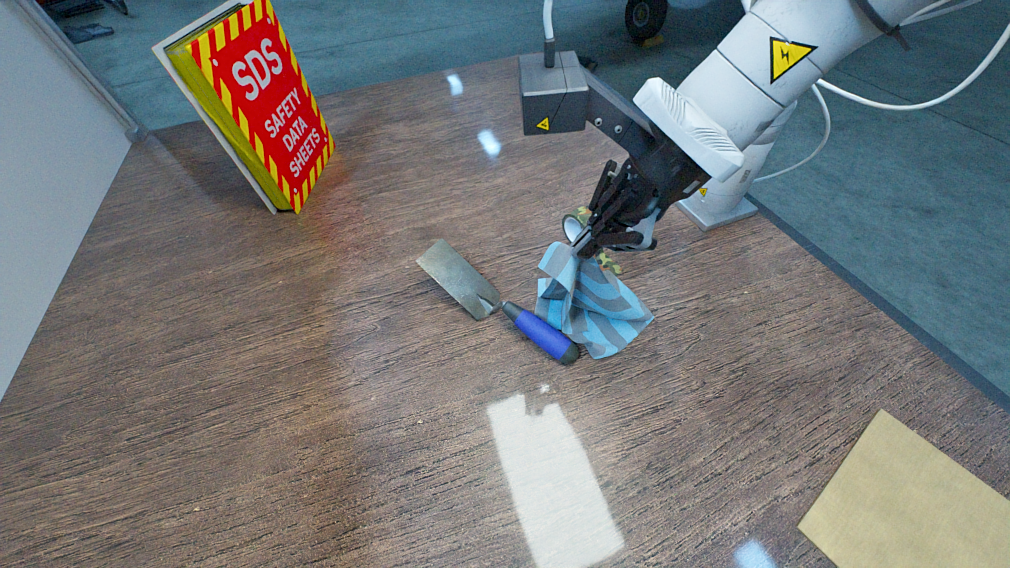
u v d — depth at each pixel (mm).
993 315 1488
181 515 409
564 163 804
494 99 1006
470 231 680
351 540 389
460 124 928
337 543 387
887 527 374
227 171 837
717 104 255
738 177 597
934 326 1468
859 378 477
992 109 2491
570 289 419
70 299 615
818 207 1934
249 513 408
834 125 2431
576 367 503
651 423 452
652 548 375
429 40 3704
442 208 725
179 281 631
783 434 438
